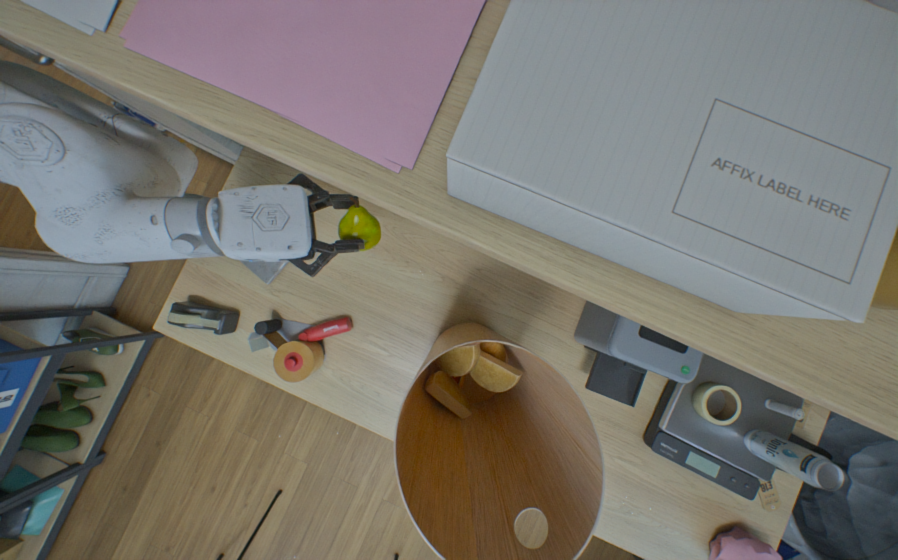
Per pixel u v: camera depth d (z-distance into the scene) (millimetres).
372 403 623
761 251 121
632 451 619
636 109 124
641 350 485
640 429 621
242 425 1501
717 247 121
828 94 124
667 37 125
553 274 175
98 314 1427
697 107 124
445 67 174
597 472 276
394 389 624
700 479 616
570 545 262
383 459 1493
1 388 1007
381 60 173
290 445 1496
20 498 1202
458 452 433
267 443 1497
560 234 164
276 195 303
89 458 1415
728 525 612
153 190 294
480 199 161
